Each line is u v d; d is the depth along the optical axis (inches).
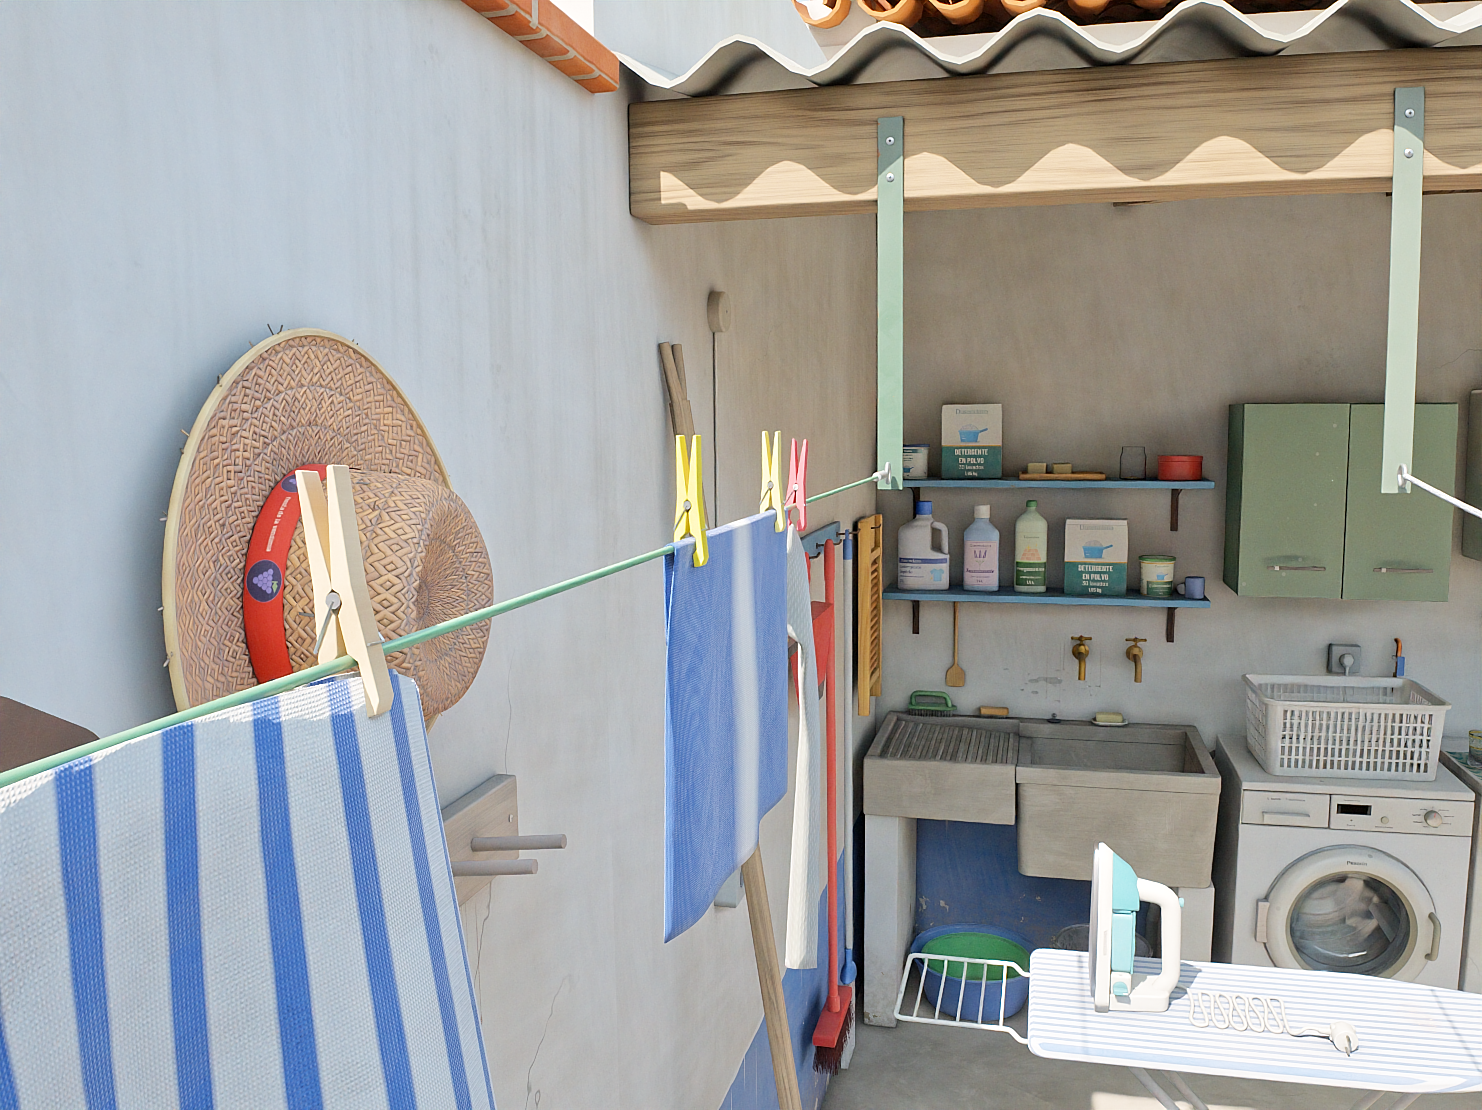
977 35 142.54
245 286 31.41
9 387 24.04
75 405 25.80
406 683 14.01
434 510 32.37
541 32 46.58
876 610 142.63
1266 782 123.68
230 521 30.58
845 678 120.91
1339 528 129.10
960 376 148.62
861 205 58.29
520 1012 49.34
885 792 133.78
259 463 31.61
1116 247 142.05
